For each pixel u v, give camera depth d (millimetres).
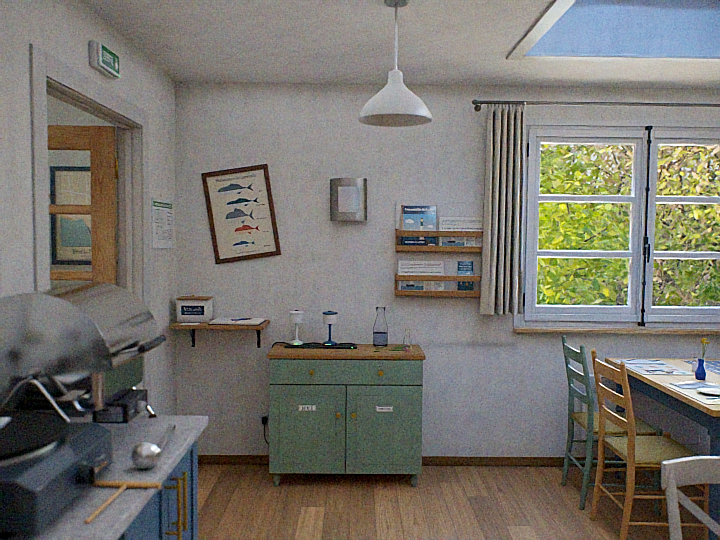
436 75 3739
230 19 2808
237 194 3987
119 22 2864
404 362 3666
